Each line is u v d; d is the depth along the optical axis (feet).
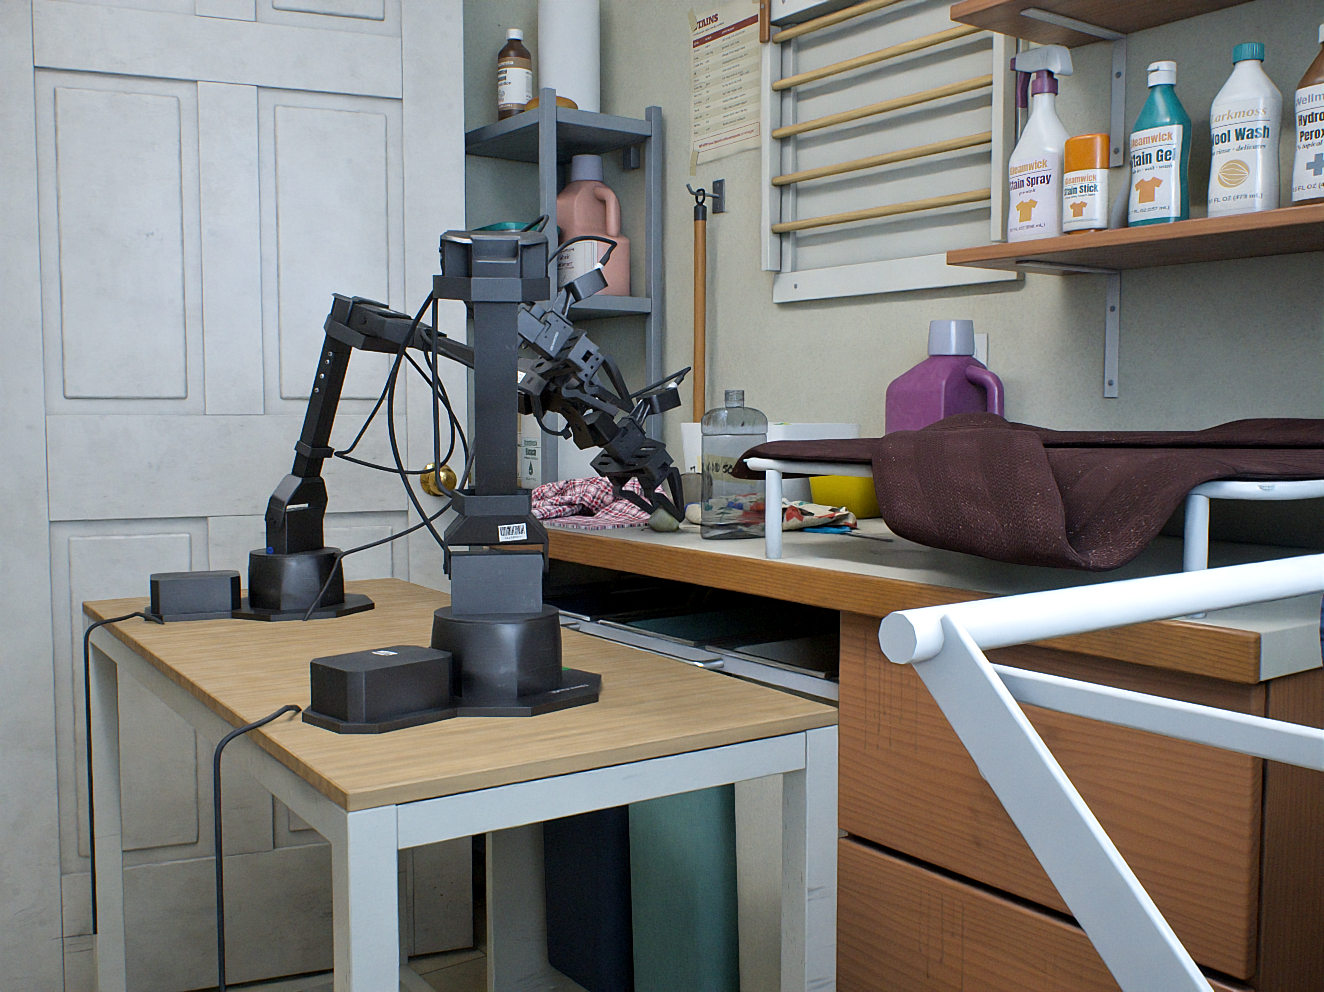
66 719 7.326
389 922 3.194
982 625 0.906
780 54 7.283
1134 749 3.513
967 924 4.016
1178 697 3.400
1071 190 5.140
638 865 5.777
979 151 6.261
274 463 7.620
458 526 4.057
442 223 7.892
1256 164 4.650
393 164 7.796
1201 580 1.079
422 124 7.809
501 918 6.599
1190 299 5.429
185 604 5.628
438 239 7.889
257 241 7.505
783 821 4.034
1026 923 3.832
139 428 7.335
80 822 7.369
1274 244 4.774
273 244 7.572
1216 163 4.762
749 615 6.273
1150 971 0.763
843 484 6.253
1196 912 3.384
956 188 6.385
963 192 6.212
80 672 7.316
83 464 7.240
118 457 7.305
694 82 8.053
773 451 4.642
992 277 6.177
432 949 8.167
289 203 7.568
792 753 3.896
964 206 6.350
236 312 7.488
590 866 6.106
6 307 7.047
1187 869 3.400
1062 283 5.937
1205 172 5.351
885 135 6.752
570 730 3.708
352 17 7.647
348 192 7.687
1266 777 3.280
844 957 4.468
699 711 3.940
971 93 6.286
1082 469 3.556
